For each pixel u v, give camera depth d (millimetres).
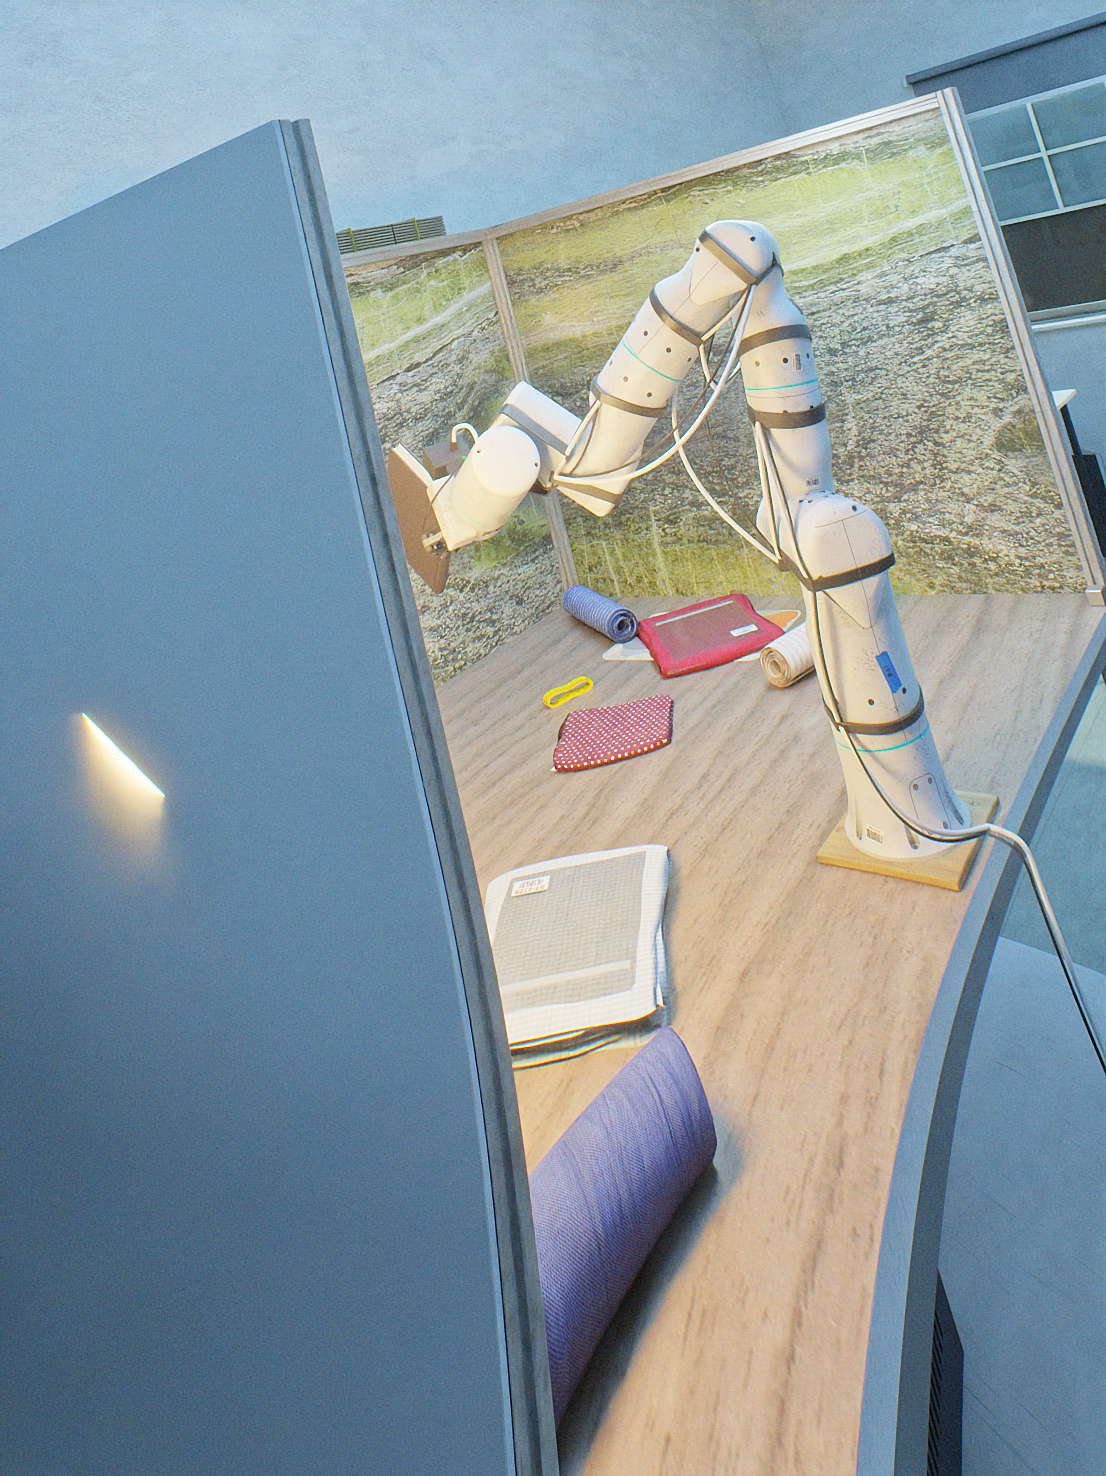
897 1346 952
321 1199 798
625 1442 926
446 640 2385
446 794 745
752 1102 1073
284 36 3232
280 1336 819
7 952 1106
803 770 1595
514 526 2637
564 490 1528
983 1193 1738
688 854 1454
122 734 970
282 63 3198
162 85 2882
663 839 1505
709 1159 1024
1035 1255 1683
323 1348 791
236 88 3053
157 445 909
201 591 878
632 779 1700
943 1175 1074
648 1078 1026
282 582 809
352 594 758
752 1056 1114
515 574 2596
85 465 988
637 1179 982
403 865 739
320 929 800
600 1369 956
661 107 4671
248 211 814
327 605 777
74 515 1006
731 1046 1129
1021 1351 1619
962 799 1405
